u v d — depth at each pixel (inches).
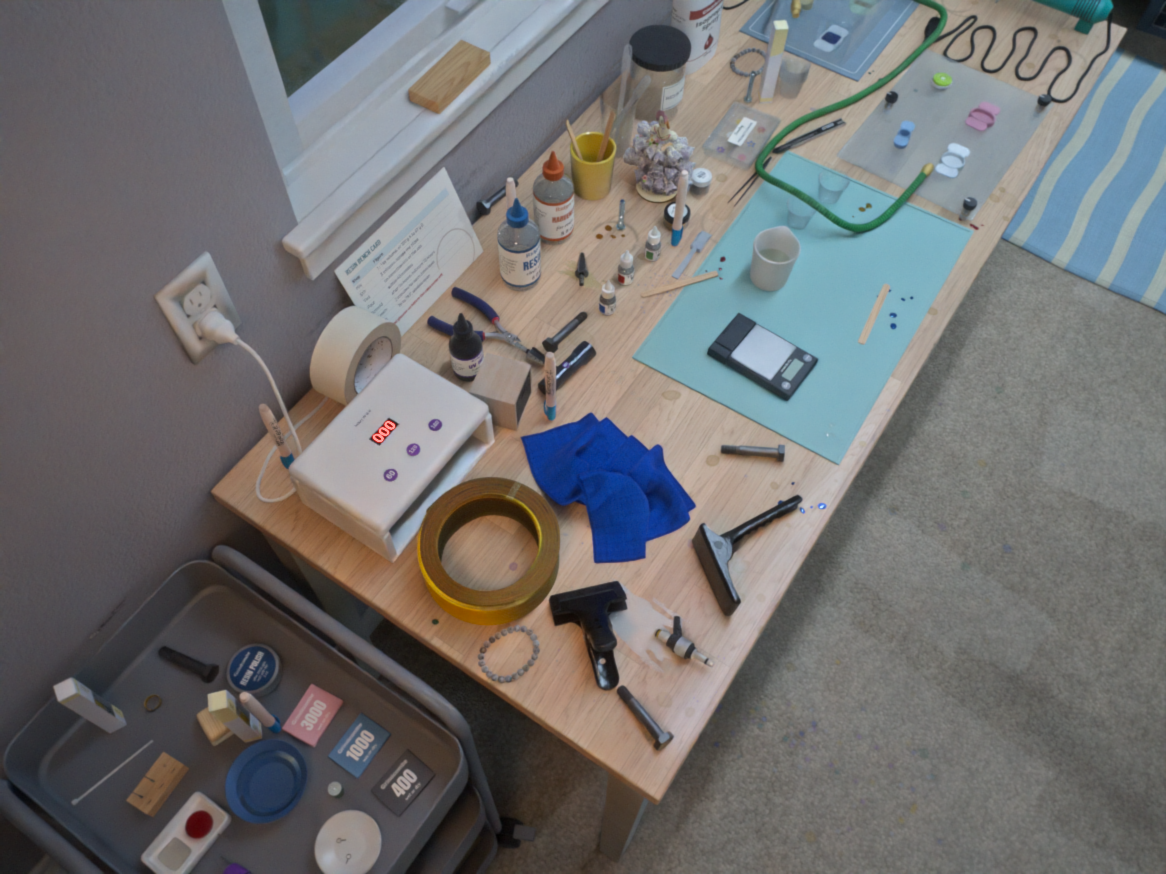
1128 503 80.54
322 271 45.96
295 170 43.51
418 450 43.48
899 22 64.53
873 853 66.57
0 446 34.85
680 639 42.14
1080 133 102.44
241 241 40.16
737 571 44.65
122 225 34.52
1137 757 70.12
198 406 43.15
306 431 48.10
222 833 42.52
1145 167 100.02
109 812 42.89
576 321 51.16
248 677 45.11
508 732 70.31
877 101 60.86
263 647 45.84
